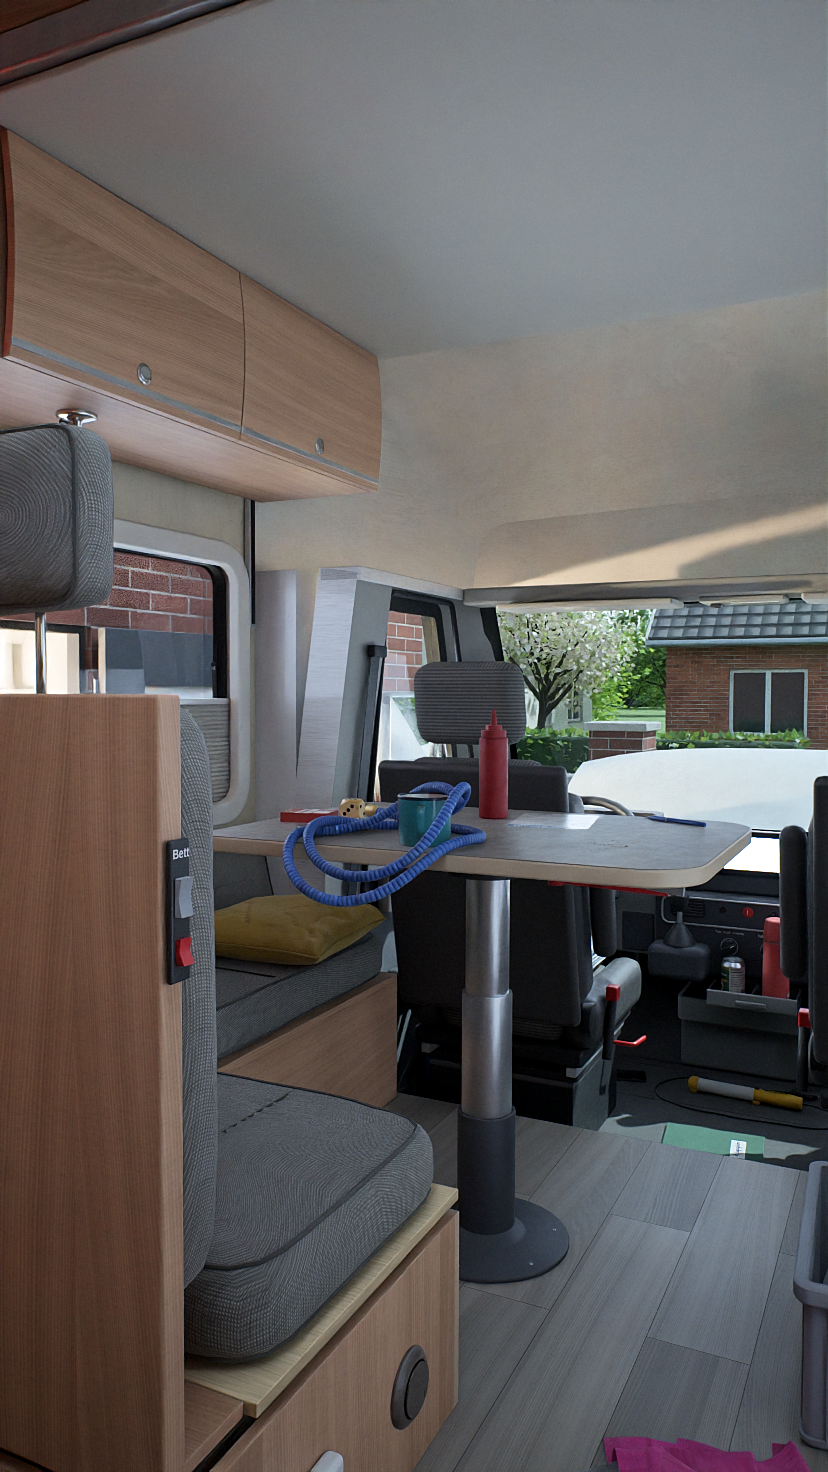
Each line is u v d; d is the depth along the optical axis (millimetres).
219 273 1862
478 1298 1683
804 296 2529
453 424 3245
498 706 2263
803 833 2117
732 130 1438
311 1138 1332
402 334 2264
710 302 2073
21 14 1307
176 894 854
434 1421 1367
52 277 1498
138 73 1309
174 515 2389
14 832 920
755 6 1178
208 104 1378
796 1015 2816
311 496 2481
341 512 3076
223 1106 1438
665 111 1391
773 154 1502
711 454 3045
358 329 2234
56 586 924
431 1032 2601
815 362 2747
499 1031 1818
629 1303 1670
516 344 2866
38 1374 930
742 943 2999
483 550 3436
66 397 1648
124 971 870
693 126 1428
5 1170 939
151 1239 867
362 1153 1302
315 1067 2179
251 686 2677
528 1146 2246
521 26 1214
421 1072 3099
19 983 924
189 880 862
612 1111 2806
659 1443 1348
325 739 2602
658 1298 1684
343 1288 1188
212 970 946
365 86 1336
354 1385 1167
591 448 3161
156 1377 870
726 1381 1482
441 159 1519
